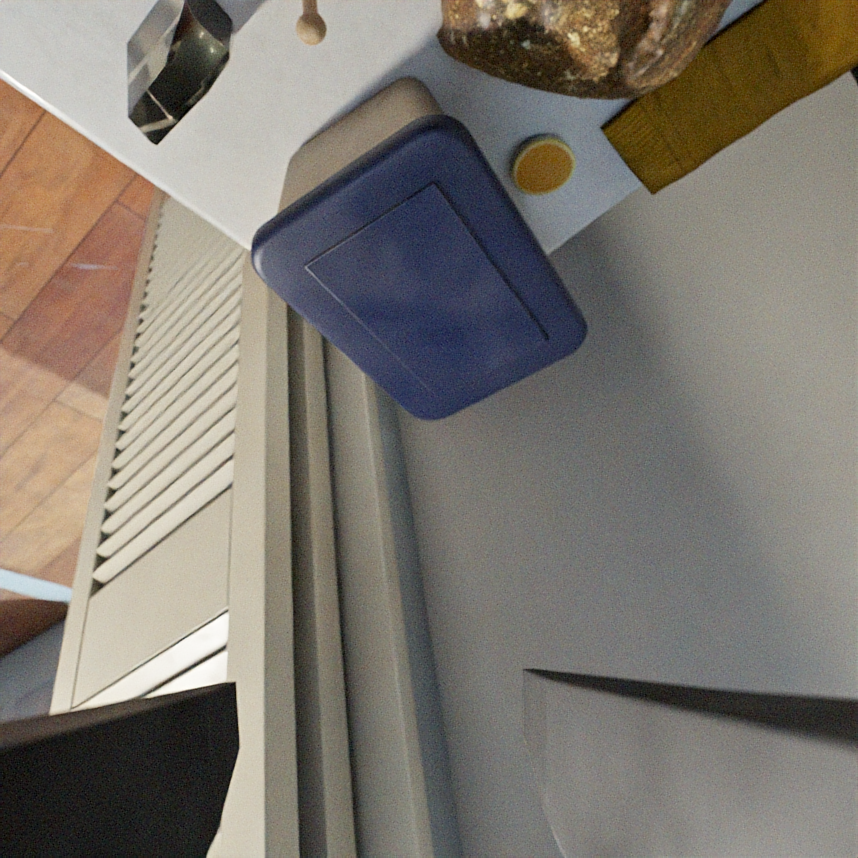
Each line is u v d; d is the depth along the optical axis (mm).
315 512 614
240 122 396
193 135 398
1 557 2344
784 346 472
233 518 597
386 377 431
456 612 569
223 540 596
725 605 428
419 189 332
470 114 412
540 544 541
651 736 58
